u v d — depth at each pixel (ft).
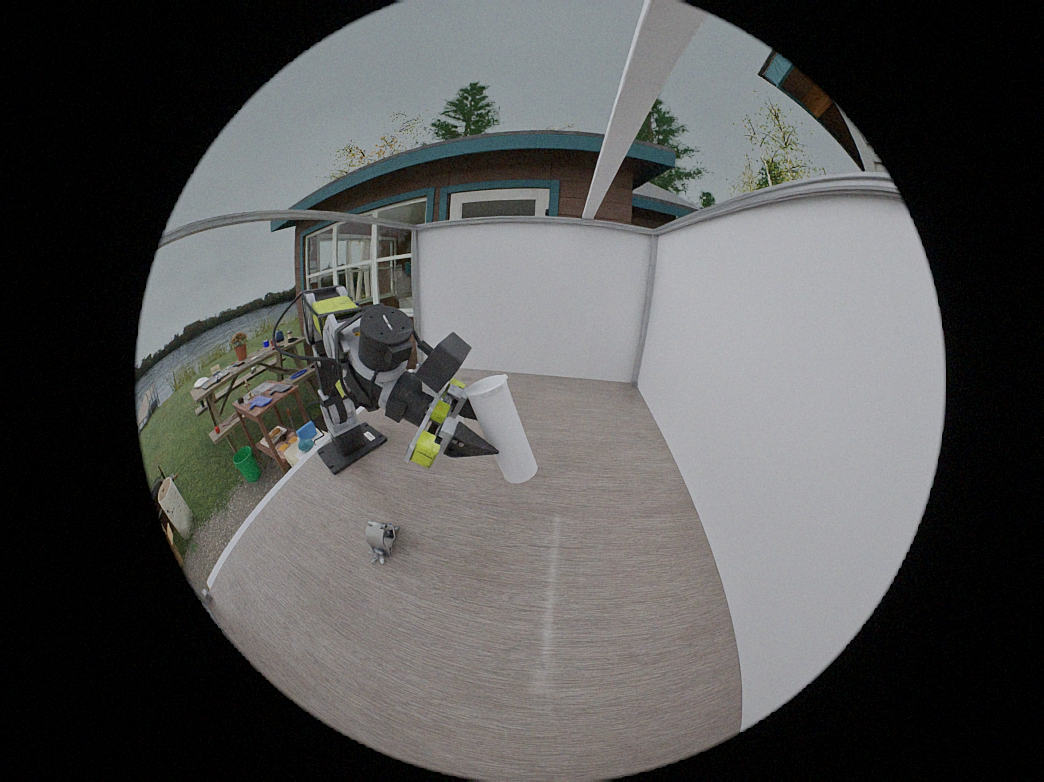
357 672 0.294
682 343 1.933
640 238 2.510
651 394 2.616
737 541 0.861
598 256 2.666
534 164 4.961
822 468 0.475
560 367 3.282
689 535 1.187
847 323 0.388
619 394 2.939
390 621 0.639
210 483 2.073
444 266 2.864
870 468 0.229
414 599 0.793
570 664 0.573
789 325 0.737
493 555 1.115
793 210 0.533
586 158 4.751
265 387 3.886
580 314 2.975
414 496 1.411
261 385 3.941
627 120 0.545
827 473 0.441
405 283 6.718
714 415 1.377
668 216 11.691
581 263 2.722
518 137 3.891
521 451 0.998
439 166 5.015
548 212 5.518
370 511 1.219
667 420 2.124
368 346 0.672
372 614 0.637
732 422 1.173
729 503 1.039
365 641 0.482
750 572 0.665
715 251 1.327
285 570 0.589
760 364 0.962
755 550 0.704
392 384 0.834
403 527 1.178
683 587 0.875
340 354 0.731
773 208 0.667
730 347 1.244
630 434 2.202
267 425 5.442
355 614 0.595
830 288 0.451
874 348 0.259
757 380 0.982
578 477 1.706
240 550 0.449
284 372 7.110
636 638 0.662
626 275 2.718
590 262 2.706
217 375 3.347
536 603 0.876
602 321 2.981
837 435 0.430
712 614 0.671
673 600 0.817
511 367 3.349
